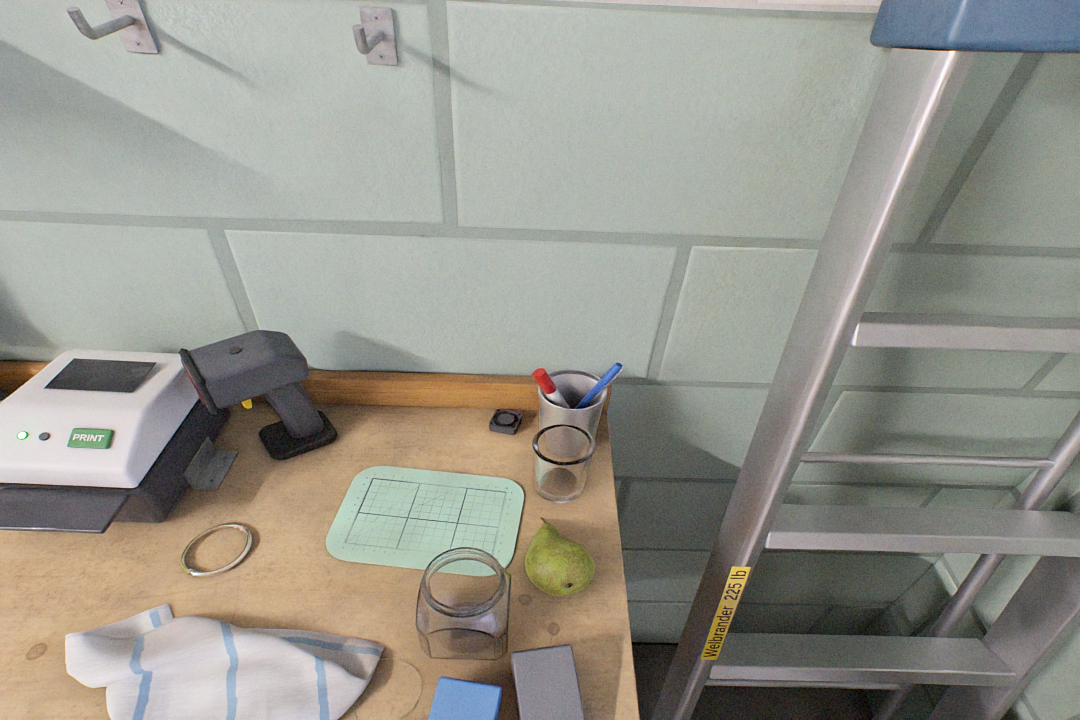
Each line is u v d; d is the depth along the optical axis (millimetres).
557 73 525
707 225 631
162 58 519
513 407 800
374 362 772
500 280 682
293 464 719
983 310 710
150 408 605
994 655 868
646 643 1426
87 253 658
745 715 1304
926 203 614
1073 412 836
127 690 506
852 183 508
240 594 593
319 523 658
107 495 594
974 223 629
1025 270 671
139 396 614
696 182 597
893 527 696
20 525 565
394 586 606
